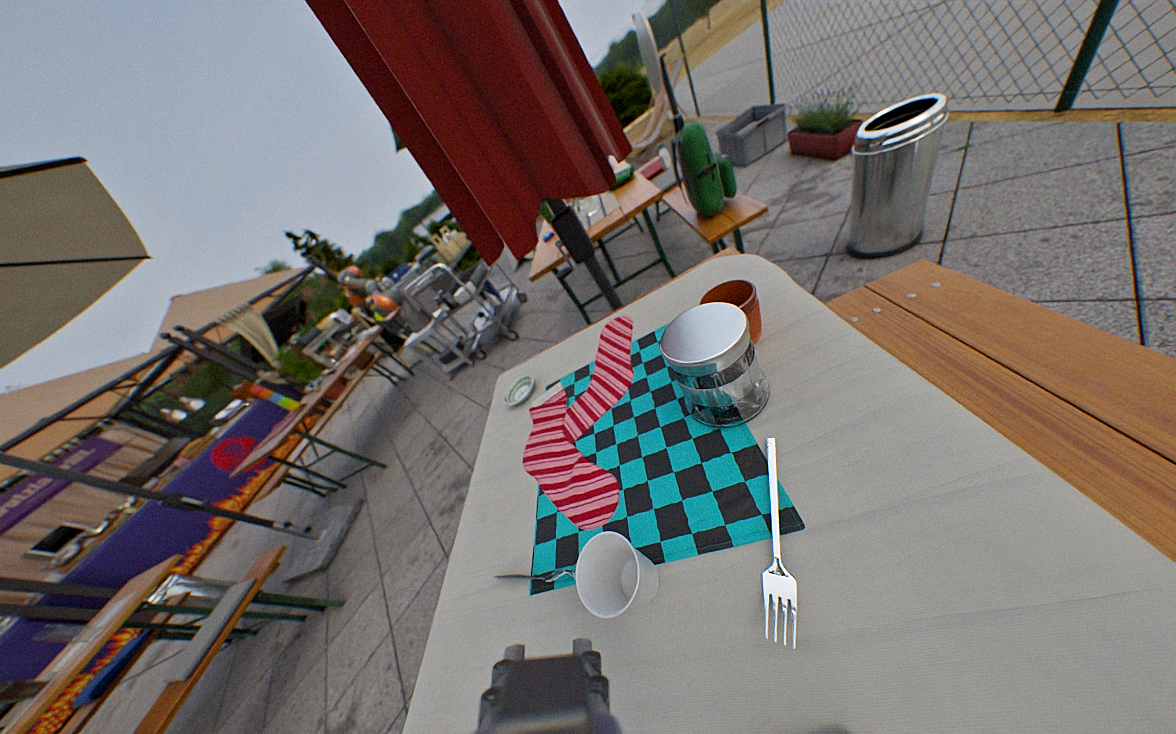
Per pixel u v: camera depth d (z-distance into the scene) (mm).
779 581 268
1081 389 446
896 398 304
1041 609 192
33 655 2829
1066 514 208
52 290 1918
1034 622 191
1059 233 1023
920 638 211
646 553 344
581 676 106
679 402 457
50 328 2071
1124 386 426
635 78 5773
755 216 1264
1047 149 1250
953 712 188
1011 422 463
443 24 540
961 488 241
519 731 86
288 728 1418
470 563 466
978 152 1431
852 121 1957
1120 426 406
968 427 264
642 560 289
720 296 457
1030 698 178
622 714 268
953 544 228
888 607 228
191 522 3983
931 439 269
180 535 3863
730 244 2062
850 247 1431
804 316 430
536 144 634
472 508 542
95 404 4709
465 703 342
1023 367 496
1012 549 210
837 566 256
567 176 667
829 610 243
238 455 4620
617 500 405
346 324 5589
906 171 1096
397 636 1423
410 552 1770
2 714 1342
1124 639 172
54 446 4670
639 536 360
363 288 2711
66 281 1937
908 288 689
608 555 323
